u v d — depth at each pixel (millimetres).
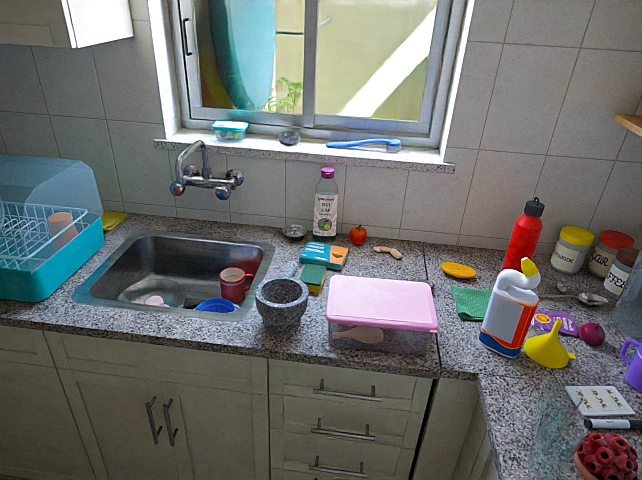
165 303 1423
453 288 1276
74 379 1240
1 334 1195
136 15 1282
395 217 1504
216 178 1445
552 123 1290
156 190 1565
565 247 1362
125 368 1191
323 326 1137
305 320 1154
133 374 1199
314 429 1160
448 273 1345
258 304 1067
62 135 1503
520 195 1411
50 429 1392
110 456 1427
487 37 1200
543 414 931
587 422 902
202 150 1391
